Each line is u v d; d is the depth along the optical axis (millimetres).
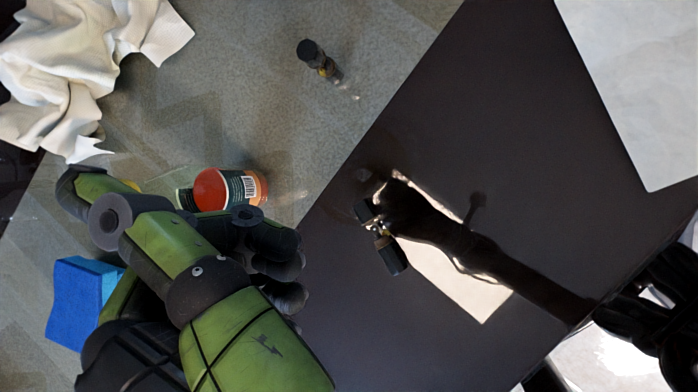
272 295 159
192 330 88
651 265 459
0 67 388
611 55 316
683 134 307
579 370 1029
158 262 97
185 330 89
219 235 136
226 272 97
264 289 160
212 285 93
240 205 148
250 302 94
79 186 109
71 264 419
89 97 440
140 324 96
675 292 410
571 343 1029
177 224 107
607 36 316
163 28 410
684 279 410
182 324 93
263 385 82
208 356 84
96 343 93
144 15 408
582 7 319
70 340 424
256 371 83
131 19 389
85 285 412
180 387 85
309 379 87
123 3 394
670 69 306
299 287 161
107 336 95
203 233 134
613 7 313
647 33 308
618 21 313
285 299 156
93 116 438
